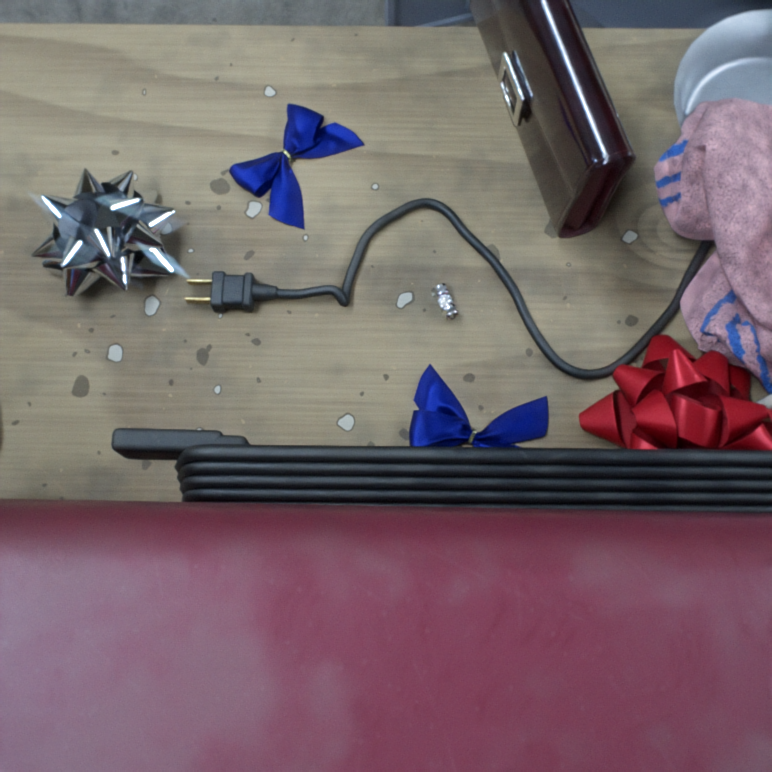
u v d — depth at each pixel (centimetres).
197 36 54.2
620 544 21.2
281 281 48.9
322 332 47.9
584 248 49.5
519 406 46.5
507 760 18.9
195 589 19.5
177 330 48.0
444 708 19.1
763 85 51.7
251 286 47.4
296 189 50.5
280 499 28.3
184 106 52.5
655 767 19.1
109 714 18.5
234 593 19.6
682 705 19.6
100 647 18.9
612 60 53.6
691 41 54.0
